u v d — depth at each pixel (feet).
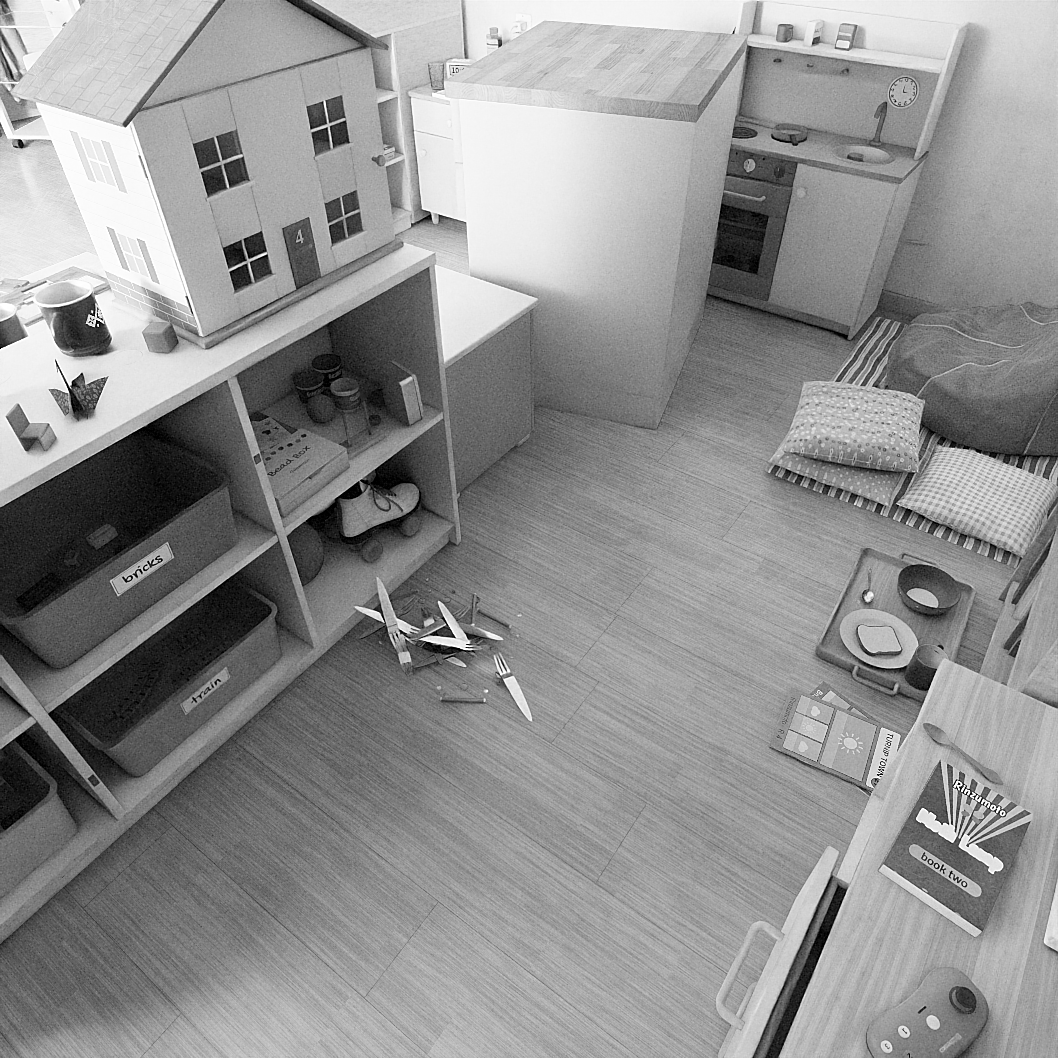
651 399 7.725
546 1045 4.062
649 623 6.120
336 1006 4.199
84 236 11.569
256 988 4.265
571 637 6.025
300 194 4.260
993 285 8.924
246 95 3.768
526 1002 4.209
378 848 4.831
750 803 5.029
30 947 4.419
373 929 4.485
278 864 4.761
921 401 7.389
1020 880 3.054
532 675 5.769
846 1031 2.687
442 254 11.007
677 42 7.302
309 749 5.334
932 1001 2.676
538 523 6.961
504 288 6.986
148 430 4.817
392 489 6.325
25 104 15.649
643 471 7.480
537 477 7.426
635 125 6.087
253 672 5.372
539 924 4.500
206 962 4.361
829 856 3.214
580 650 5.933
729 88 7.162
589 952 4.389
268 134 3.951
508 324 6.612
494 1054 4.034
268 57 3.814
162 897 4.621
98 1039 4.089
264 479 4.562
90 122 3.575
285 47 3.866
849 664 5.721
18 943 4.435
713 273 9.705
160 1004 4.208
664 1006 4.190
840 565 6.561
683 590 6.369
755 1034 2.753
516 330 6.801
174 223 3.732
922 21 7.821
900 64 7.834
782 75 8.860
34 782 4.785
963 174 8.468
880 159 8.482
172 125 3.533
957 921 2.922
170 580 4.433
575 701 5.602
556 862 4.761
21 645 4.224
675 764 5.235
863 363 8.826
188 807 5.032
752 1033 2.756
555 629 6.083
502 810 5.007
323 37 4.018
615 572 6.520
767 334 9.339
